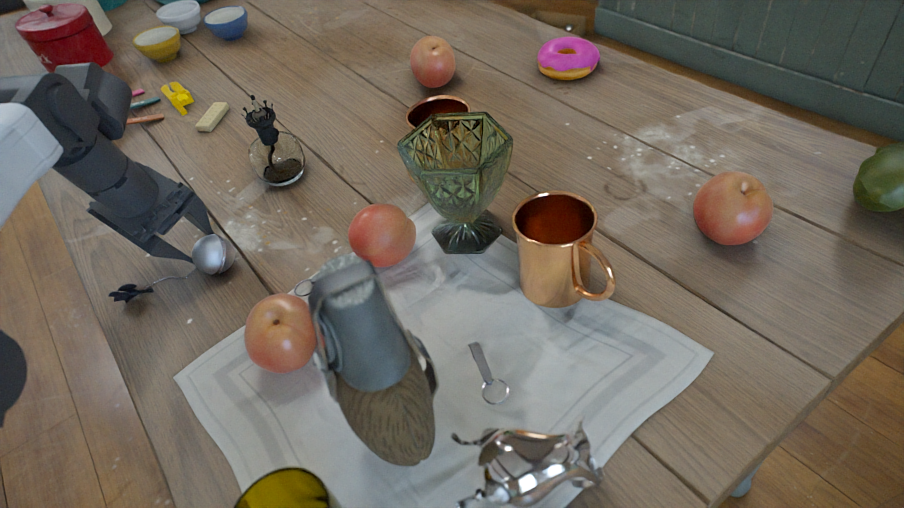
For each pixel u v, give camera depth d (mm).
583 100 944
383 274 723
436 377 510
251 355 600
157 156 976
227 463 572
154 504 1407
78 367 1729
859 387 1403
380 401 437
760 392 558
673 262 682
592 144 859
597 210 759
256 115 817
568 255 596
